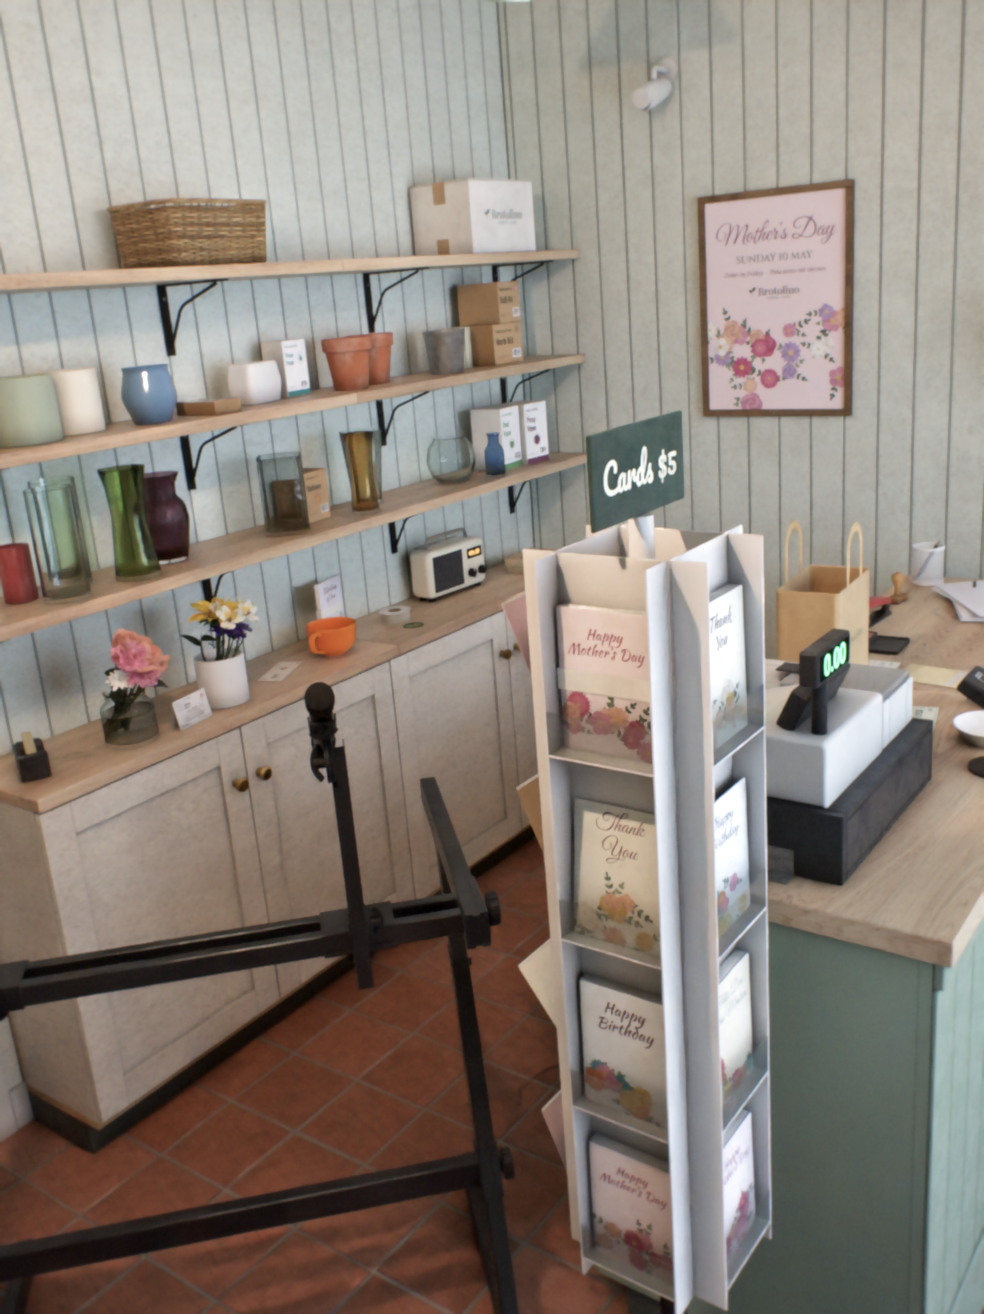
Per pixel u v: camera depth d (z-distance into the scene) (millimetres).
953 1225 1779
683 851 1301
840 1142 1702
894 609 2910
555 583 1289
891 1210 1683
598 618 1256
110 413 2714
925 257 3159
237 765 2750
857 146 3181
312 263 2826
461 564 3620
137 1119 2701
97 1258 1925
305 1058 2888
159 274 2479
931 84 3035
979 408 3187
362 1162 2526
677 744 1266
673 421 1323
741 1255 1500
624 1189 1469
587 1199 1510
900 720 1881
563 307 3839
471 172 3665
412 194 3422
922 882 1640
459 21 3542
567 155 3681
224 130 2886
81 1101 2575
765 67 3261
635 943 1345
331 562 3354
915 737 1862
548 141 3705
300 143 3088
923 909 1573
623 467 1245
